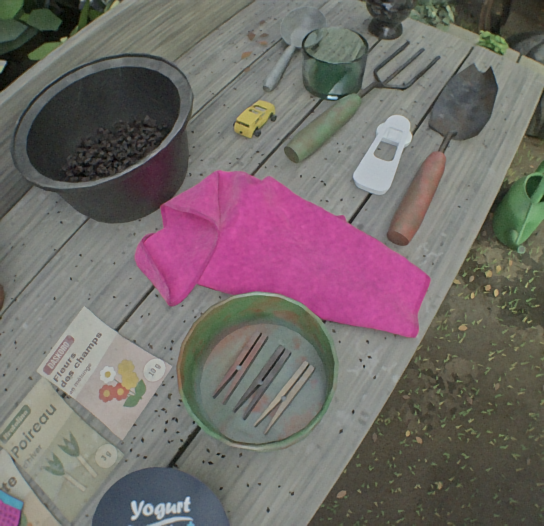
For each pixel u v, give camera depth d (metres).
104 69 0.446
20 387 0.377
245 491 0.332
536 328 1.209
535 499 0.987
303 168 0.480
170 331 0.399
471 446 1.070
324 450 0.345
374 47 0.582
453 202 0.451
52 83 0.431
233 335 0.391
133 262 0.434
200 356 0.362
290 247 0.416
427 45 0.582
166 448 0.350
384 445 1.088
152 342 0.395
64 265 0.436
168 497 0.279
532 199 1.175
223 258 0.406
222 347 0.387
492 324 1.224
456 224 0.439
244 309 0.357
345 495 1.035
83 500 0.329
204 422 0.297
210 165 0.488
